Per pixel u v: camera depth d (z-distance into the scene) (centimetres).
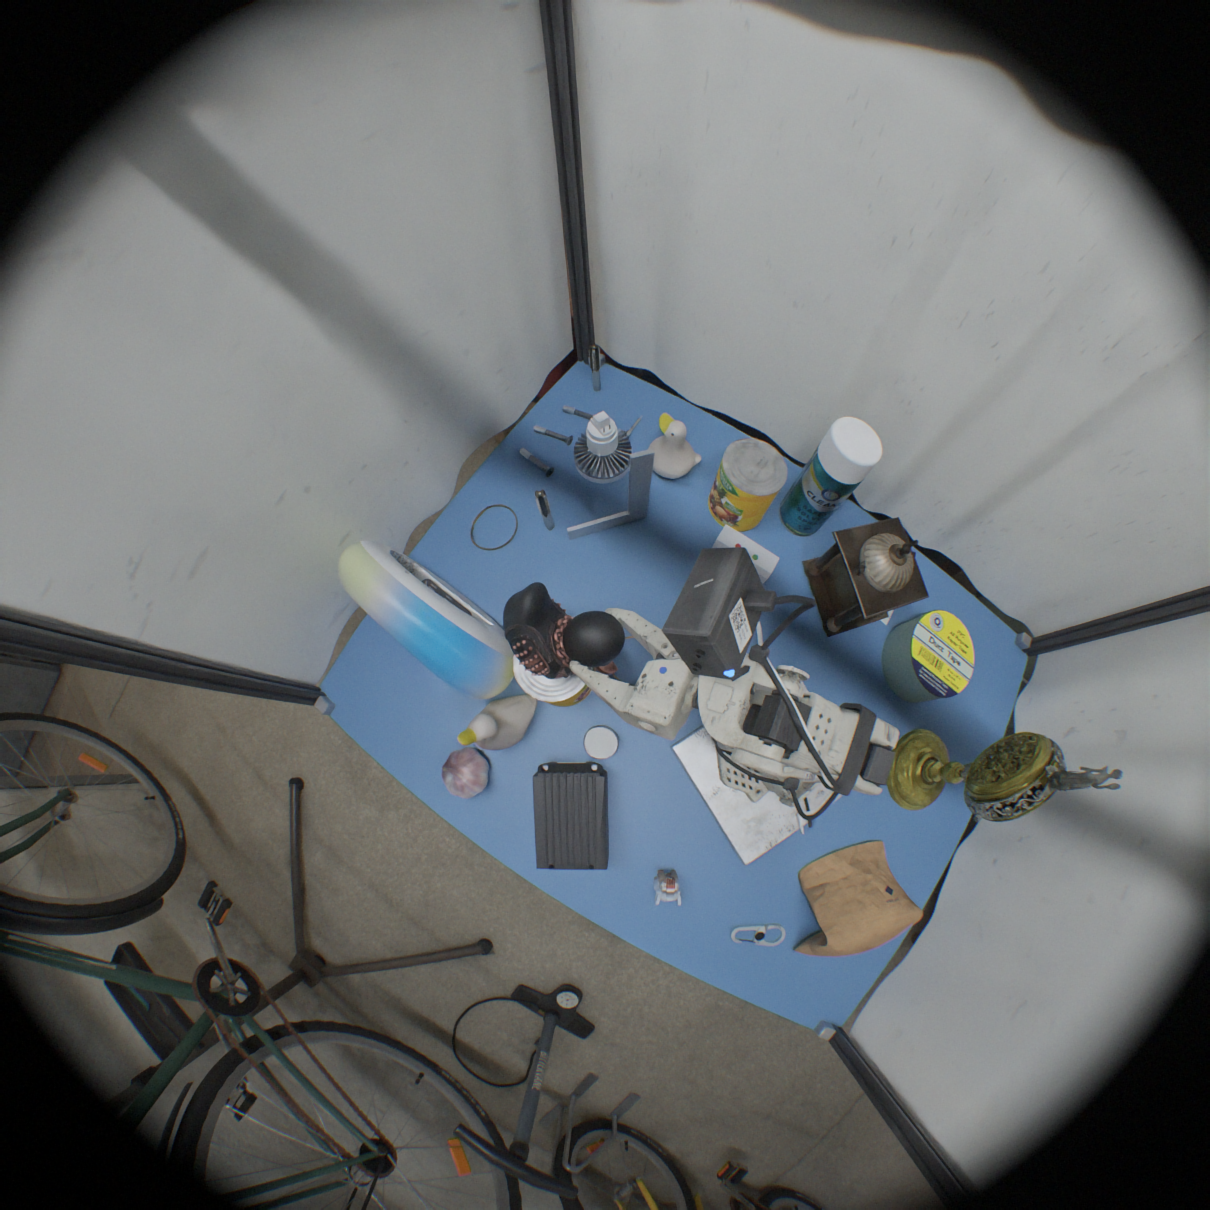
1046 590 44.0
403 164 24.0
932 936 40.9
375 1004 108.4
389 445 44.7
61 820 60.7
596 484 60.4
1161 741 25.6
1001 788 29.9
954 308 28.4
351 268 28.2
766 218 32.3
